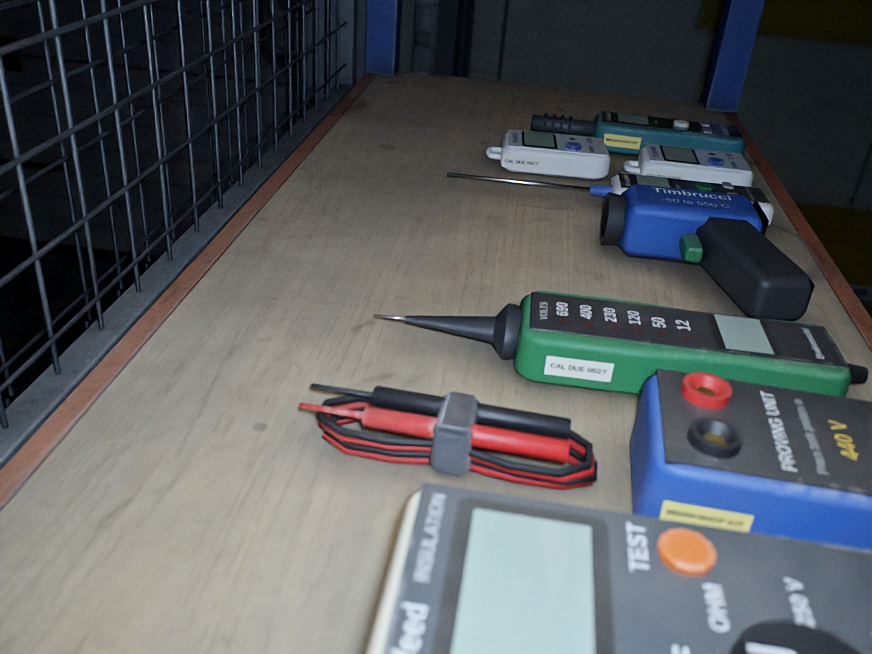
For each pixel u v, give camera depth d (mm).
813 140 2614
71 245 3118
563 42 2570
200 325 458
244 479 352
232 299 486
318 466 363
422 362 442
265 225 581
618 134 767
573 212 645
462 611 233
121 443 367
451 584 242
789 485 311
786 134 2616
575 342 416
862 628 239
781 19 2437
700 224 553
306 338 455
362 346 452
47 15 2685
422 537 258
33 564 304
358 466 365
